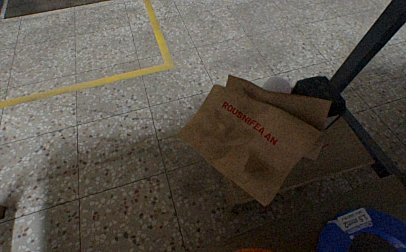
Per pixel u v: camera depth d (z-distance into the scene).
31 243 0.622
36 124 0.836
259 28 1.156
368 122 0.841
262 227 0.470
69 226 0.645
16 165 0.747
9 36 1.121
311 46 1.080
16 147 0.784
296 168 0.432
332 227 0.438
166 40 1.102
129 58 1.032
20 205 0.677
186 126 0.496
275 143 0.417
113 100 0.898
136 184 0.713
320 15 1.222
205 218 0.658
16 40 1.104
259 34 1.129
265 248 0.449
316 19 1.201
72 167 0.744
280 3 1.287
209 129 0.483
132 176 0.727
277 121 0.409
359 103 0.890
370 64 1.012
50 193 0.697
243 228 0.643
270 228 0.469
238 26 1.165
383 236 0.450
